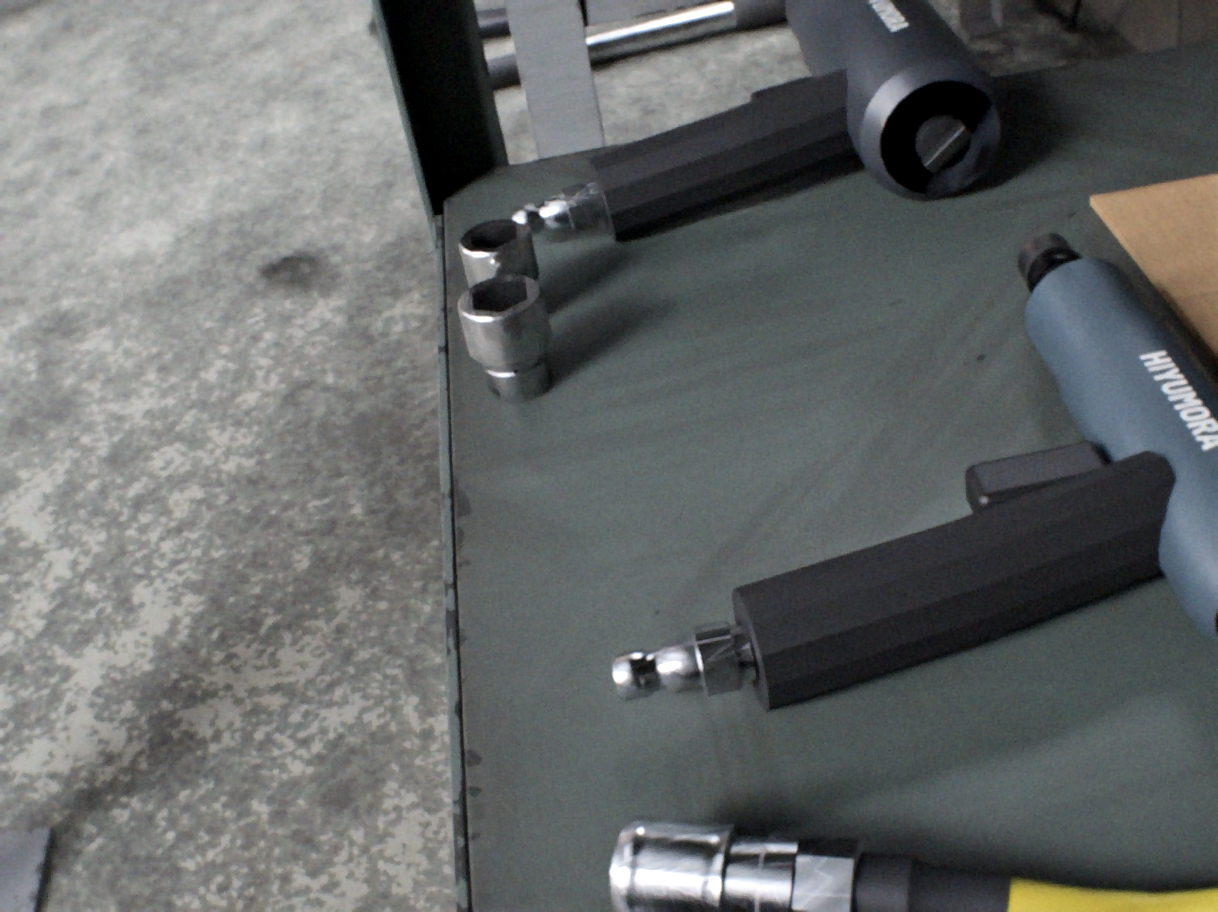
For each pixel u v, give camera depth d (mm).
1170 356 452
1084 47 1616
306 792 933
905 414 522
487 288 559
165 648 1063
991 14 1701
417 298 1399
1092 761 389
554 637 462
